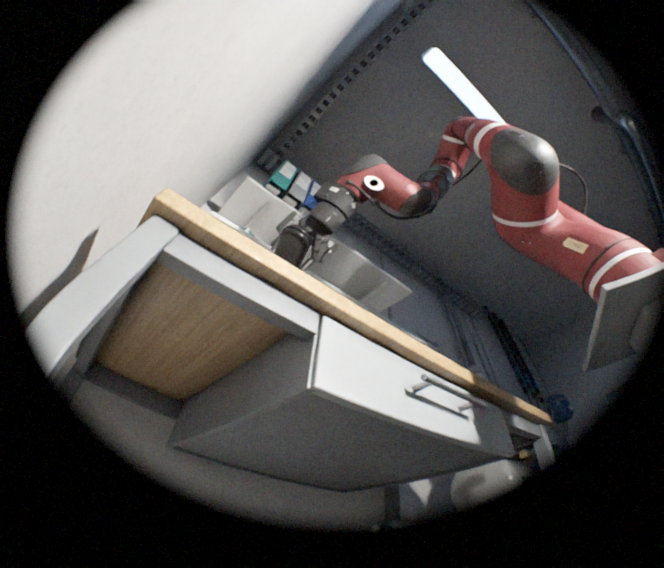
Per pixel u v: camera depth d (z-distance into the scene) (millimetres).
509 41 1586
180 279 370
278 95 745
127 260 249
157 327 436
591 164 2002
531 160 493
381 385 366
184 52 209
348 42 1059
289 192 1142
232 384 454
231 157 889
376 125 1944
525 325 3088
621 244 421
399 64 1716
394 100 1845
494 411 517
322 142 2026
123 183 304
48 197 185
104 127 193
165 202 306
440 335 1896
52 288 304
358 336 408
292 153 2080
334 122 1944
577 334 2929
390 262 2205
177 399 595
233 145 756
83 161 199
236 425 394
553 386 2762
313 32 501
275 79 566
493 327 2662
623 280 318
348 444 419
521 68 1673
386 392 362
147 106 227
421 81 1768
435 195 675
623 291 319
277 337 432
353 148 2042
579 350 2799
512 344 2721
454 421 411
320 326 375
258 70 420
